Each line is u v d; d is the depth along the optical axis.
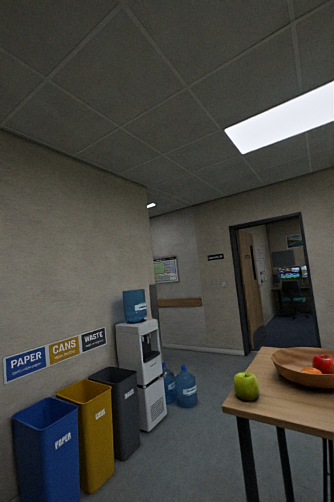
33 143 1.935
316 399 0.696
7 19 1.047
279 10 1.129
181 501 1.468
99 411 1.678
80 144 2.037
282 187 3.468
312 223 3.257
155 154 2.341
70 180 2.189
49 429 1.377
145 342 2.394
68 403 1.616
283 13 1.145
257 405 0.695
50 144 1.992
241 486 1.528
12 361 1.605
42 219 1.917
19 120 1.673
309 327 4.943
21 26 1.081
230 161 2.664
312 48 1.351
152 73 1.399
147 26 1.137
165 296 4.608
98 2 1.020
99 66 1.319
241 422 0.706
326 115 1.979
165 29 1.159
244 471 0.703
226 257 3.934
